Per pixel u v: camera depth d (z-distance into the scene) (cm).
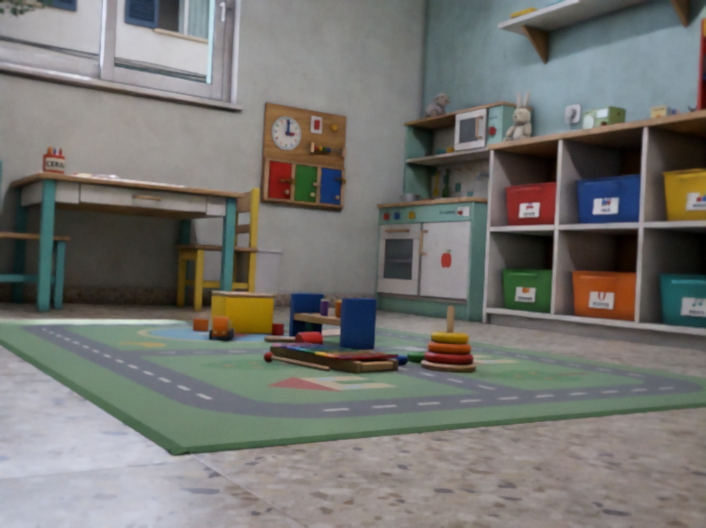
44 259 279.4
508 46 386.0
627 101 325.3
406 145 419.2
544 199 316.7
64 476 72.0
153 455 81.3
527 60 374.6
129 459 79.2
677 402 133.8
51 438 86.7
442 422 104.8
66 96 337.1
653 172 274.0
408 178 420.1
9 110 324.9
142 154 355.6
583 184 300.0
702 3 298.9
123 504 64.6
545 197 316.2
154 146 358.5
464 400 124.2
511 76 383.2
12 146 325.8
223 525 60.6
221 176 376.8
